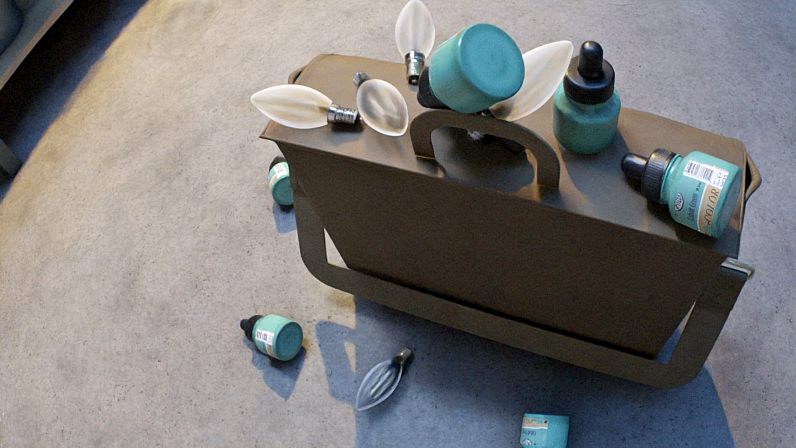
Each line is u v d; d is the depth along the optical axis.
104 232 0.841
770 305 0.587
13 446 0.661
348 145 0.439
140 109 0.986
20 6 1.071
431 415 0.609
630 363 0.539
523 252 0.458
